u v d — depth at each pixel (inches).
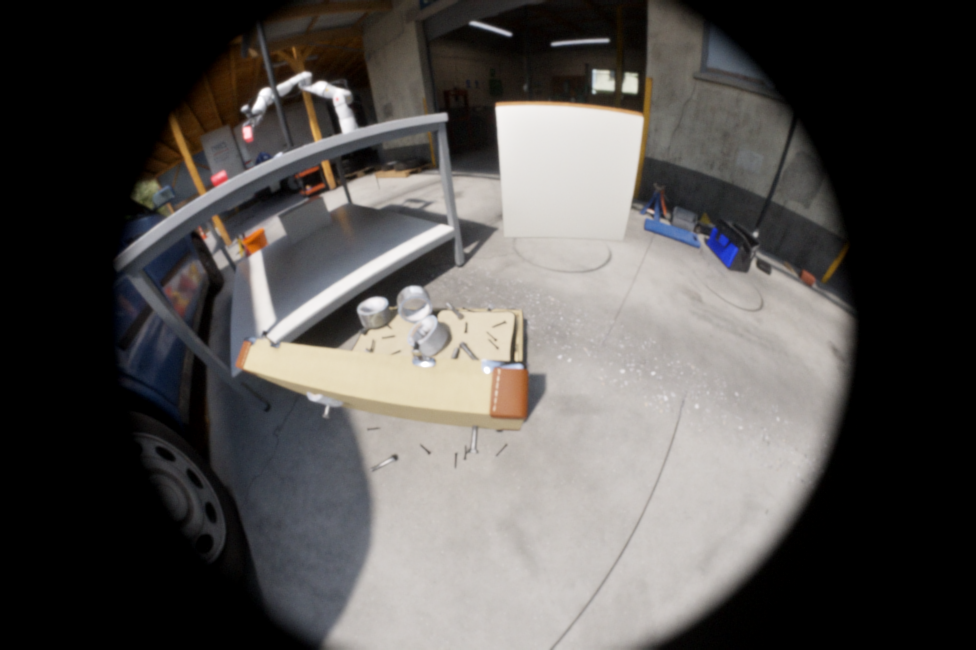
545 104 36.05
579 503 19.08
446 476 22.49
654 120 56.37
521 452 23.86
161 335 20.17
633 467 20.60
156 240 10.55
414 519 19.11
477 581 14.50
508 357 25.12
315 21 60.04
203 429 23.76
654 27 33.90
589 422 25.29
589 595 12.22
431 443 25.28
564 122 37.56
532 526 18.10
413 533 18.03
